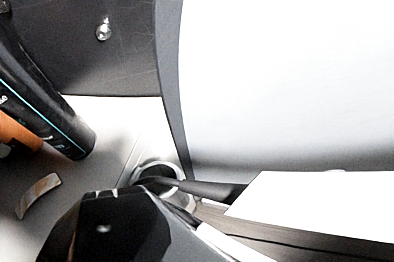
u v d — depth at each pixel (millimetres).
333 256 824
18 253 390
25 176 402
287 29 249
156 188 374
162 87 274
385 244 806
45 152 381
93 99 337
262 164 483
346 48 269
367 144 403
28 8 244
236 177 574
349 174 172
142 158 323
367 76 297
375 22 253
